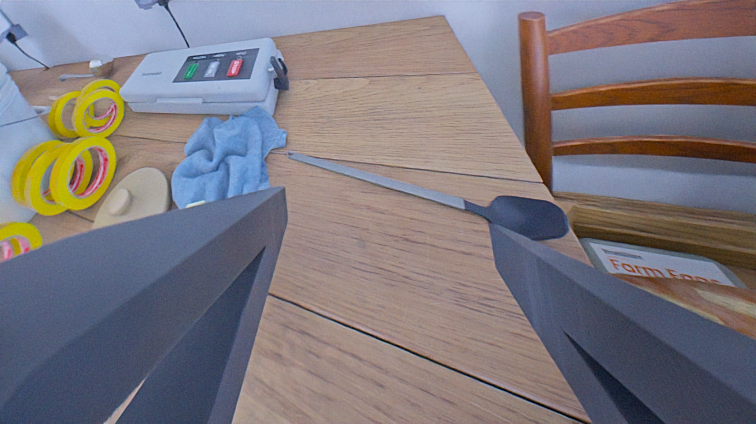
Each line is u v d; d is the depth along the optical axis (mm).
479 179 283
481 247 244
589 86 482
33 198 437
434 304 228
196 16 744
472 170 292
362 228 290
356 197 316
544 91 442
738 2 335
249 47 534
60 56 1184
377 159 341
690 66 415
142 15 826
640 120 482
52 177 432
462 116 341
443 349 209
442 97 372
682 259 384
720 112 433
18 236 397
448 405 189
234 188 357
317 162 365
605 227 481
